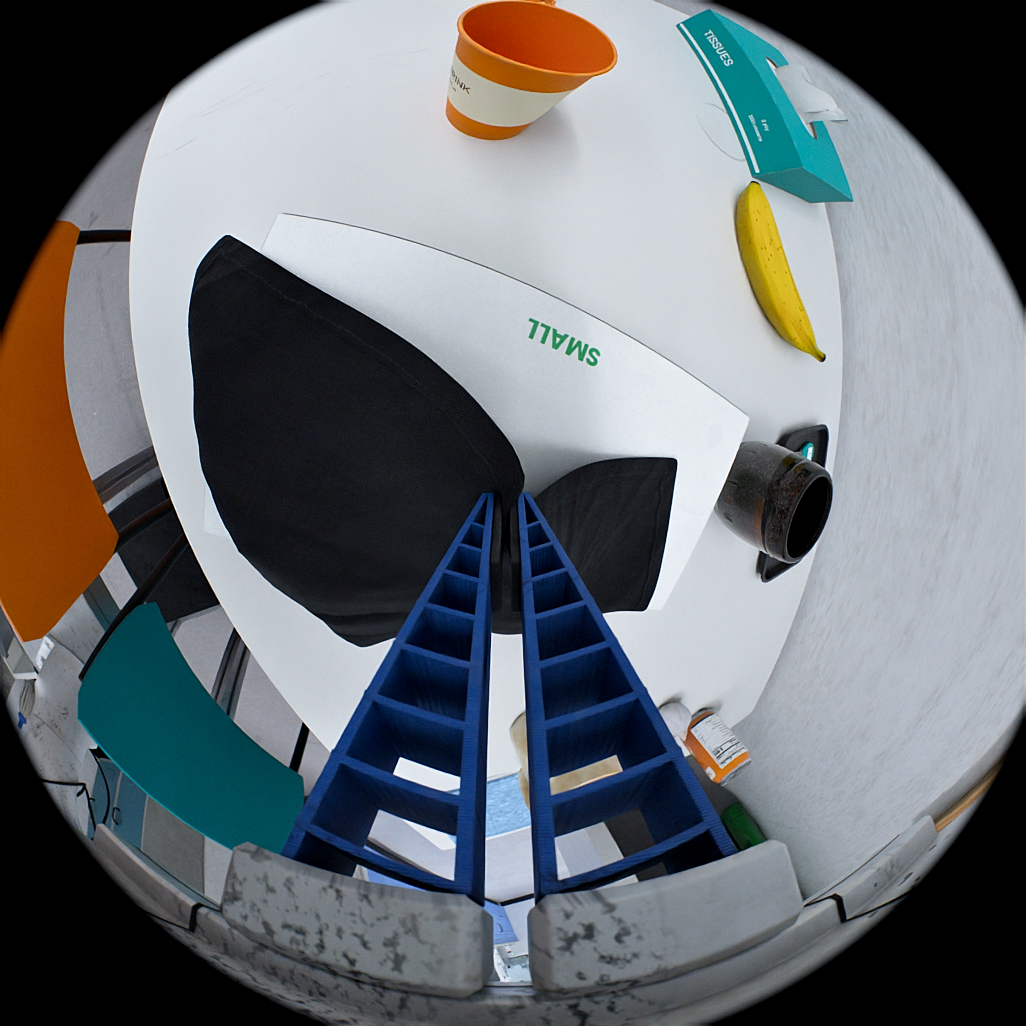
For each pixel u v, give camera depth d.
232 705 0.466
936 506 0.224
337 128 0.110
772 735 0.543
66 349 0.393
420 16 0.064
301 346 0.101
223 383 0.092
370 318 0.101
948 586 0.209
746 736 0.624
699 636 0.370
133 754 0.169
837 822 0.325
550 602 0.069
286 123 0.094
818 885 0.294
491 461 0.095
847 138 0.117
